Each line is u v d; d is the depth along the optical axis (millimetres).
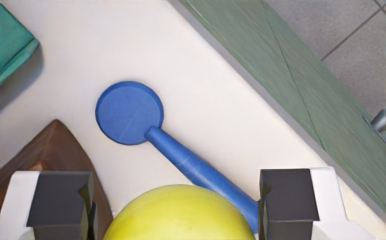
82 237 130
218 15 655
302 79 833
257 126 420
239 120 417
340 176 443
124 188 427
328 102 884
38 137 398
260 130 421
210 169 414
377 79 1385
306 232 132
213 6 669
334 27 1339
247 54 631
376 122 1153
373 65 1374
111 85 400
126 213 137
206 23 572
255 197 437
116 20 389
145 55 398
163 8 389
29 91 400
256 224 420
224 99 412
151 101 402
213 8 660
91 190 142
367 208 448
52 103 404
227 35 615
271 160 429
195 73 404
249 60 616
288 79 734
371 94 1396
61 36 390
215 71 405
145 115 405
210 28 571
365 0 1325
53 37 390
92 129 412
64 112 406
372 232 454
